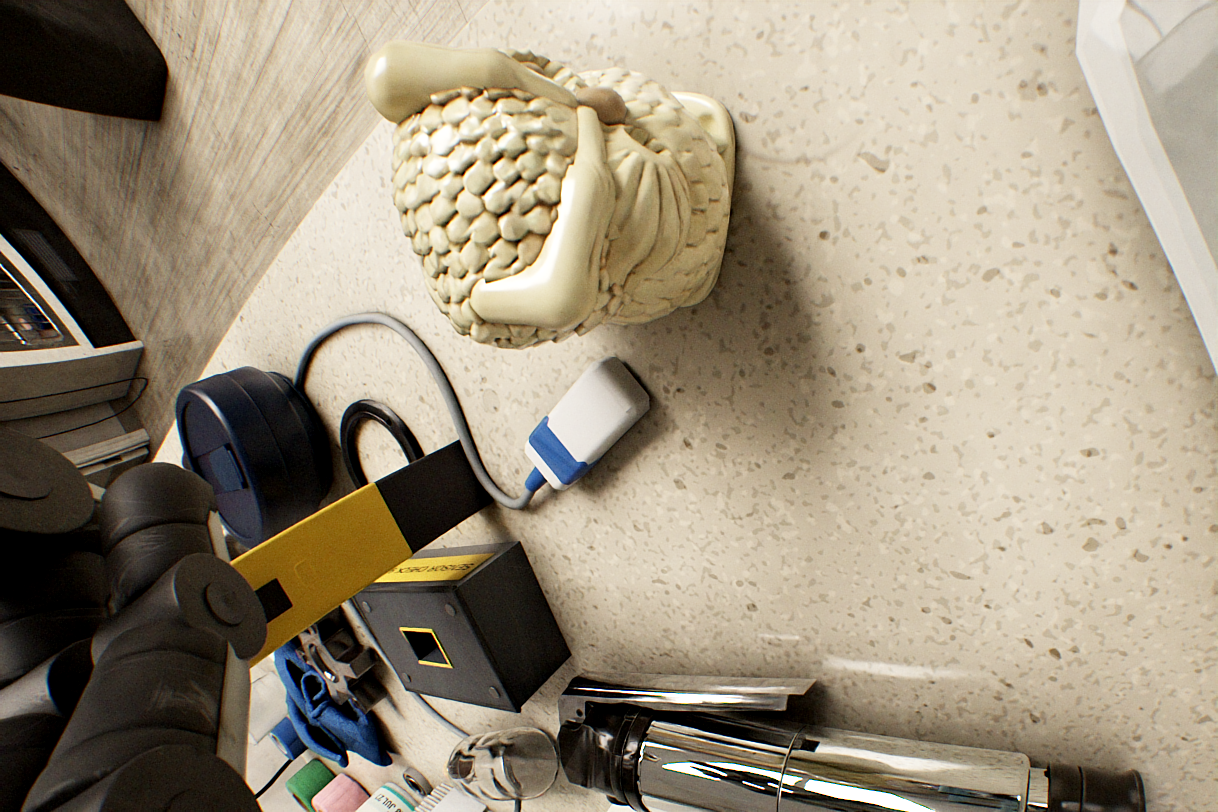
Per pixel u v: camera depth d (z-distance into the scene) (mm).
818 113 131
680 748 215
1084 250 120
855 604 195
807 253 150
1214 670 148
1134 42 82
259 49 1288
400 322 226
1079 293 125
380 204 203
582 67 148
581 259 96
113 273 2279
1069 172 113
